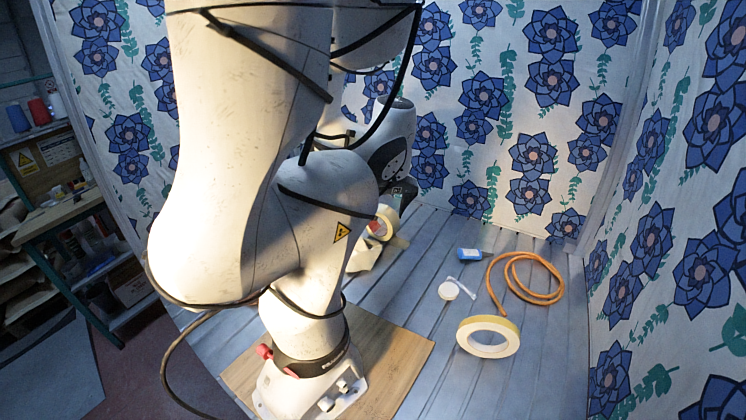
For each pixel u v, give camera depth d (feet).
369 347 1.526
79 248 2.956
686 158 0.791
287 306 0.882
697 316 0.543
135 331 3.583
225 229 0.517
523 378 1.274
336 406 1.160
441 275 2.122
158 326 3.793
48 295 3.012
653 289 0.882
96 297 2.974
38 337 2.648
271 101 0.420
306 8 0.352
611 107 1.546
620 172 1.629
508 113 2.104
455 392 1.266
